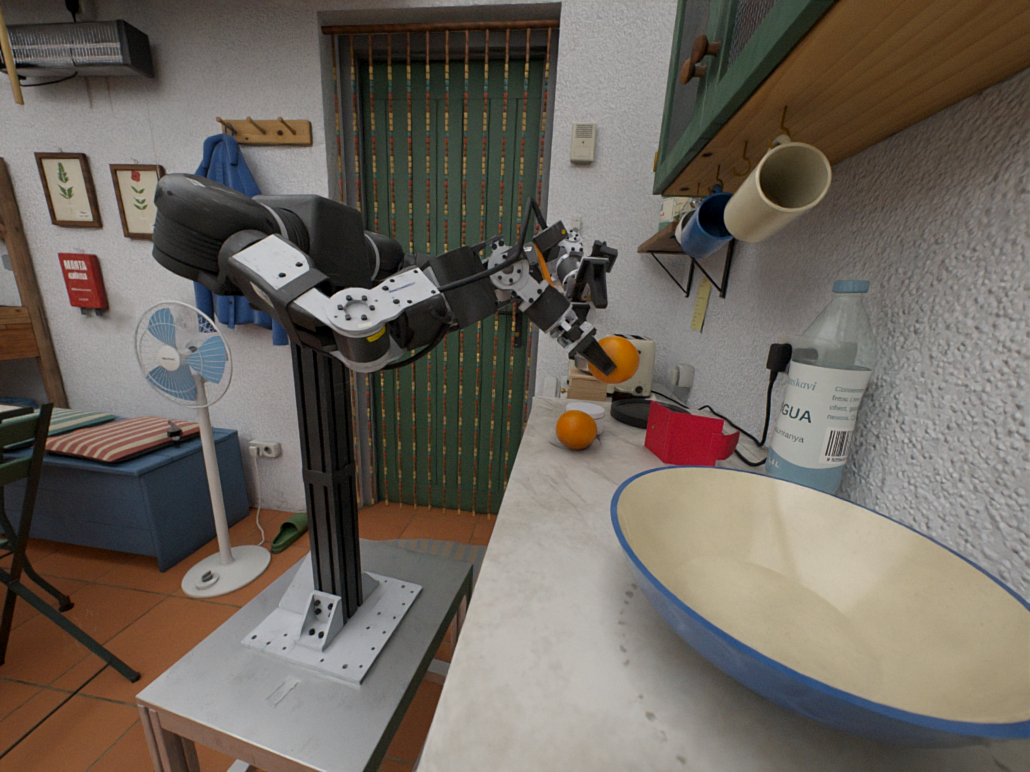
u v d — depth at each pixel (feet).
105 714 3.181
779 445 1.710
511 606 1.052
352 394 5.584
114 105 4.925
